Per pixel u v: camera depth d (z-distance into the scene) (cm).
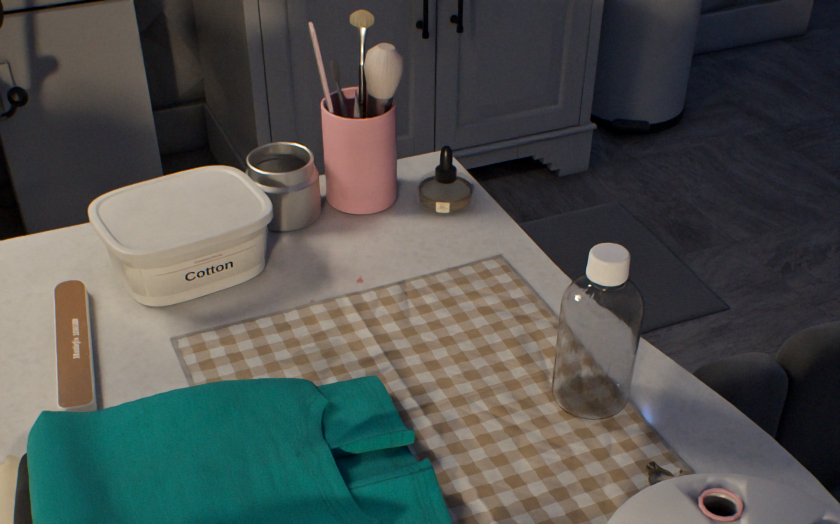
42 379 86.3
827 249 242.5
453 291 95.8
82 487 71.2
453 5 226.7
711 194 260.5
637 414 83.5
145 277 91.2
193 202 95.5
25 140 216.1
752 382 107.8
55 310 91.4
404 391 85.3
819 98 301.1
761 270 235.8
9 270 98.0
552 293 96.0
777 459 80.0
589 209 253.8
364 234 103.1
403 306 94.1
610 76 276.5
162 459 74.9
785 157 274.9
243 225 92.3
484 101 244.6
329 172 104.3
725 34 322.2
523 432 81.8
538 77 246.7
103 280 96.9
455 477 78.1
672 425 82.8
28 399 84.5
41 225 228.5
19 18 201.6
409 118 240.0
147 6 249.0
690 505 66.1
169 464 74.6
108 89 216.6
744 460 79.9
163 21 252.6
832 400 113.2
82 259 99.5
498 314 93.3
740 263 237.9
